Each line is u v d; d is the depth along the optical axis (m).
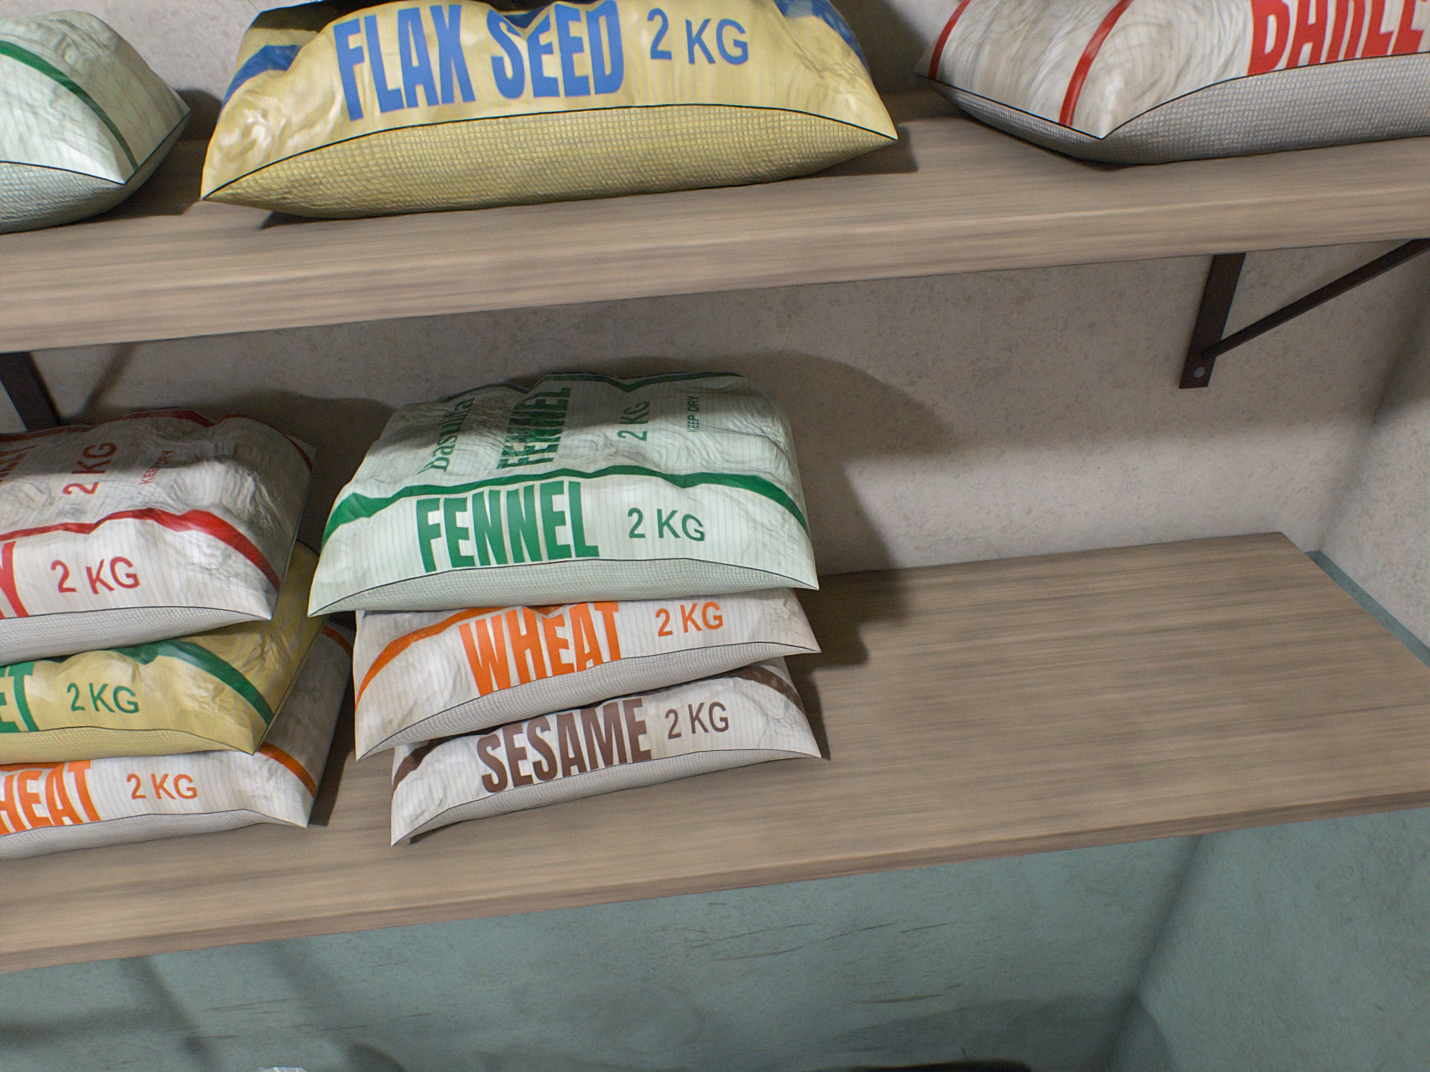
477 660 0.540
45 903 0.592
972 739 0.672
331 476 0.734
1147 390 0.765
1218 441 0.802
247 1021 1.168
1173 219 0.371
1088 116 0.388
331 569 0.515
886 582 0.828
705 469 0.521
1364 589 0.835
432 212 0.411
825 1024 1.318
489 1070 1.299
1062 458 0.795
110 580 0.500
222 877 0.602
